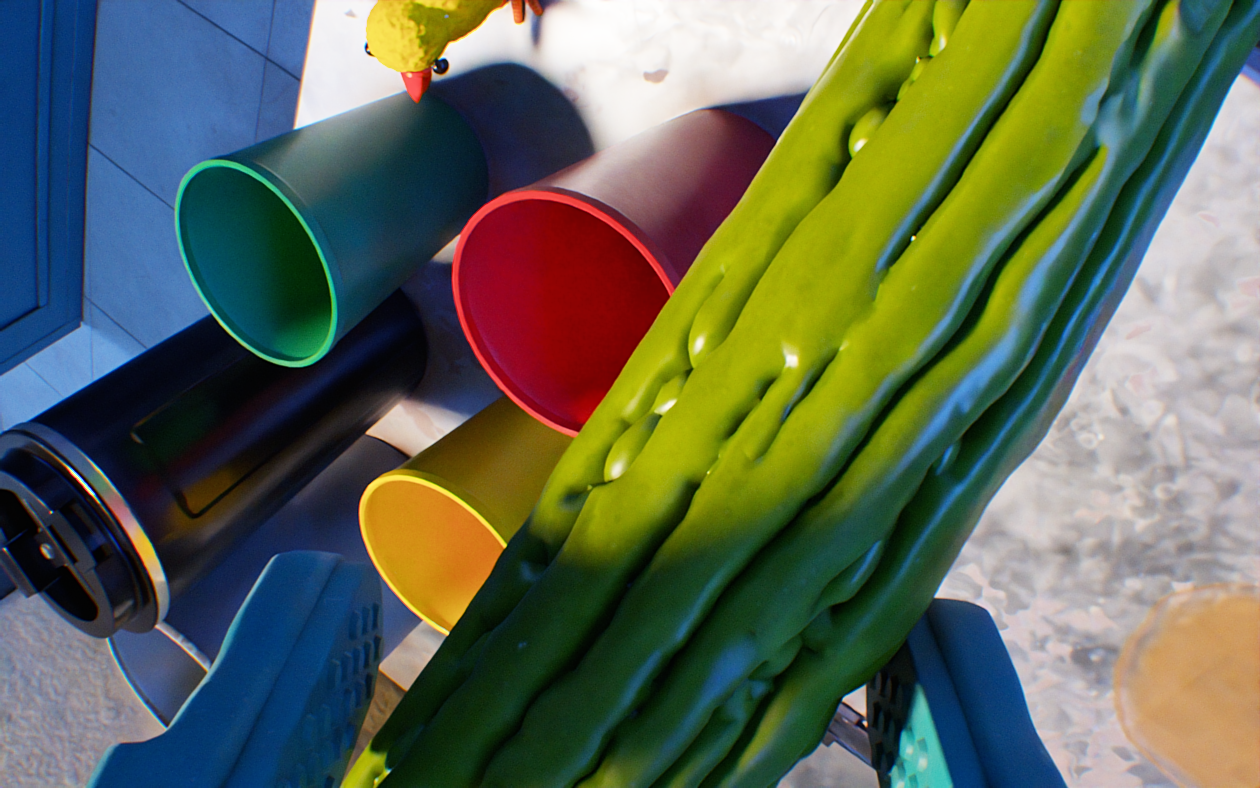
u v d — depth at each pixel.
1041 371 0.091
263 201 0.403
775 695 0.097
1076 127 0.083
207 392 0.400
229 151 1.727
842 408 0.088
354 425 0.456
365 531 0.411
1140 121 0.084
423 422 0.518
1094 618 0.383
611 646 0.095
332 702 0.101
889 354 0.087
